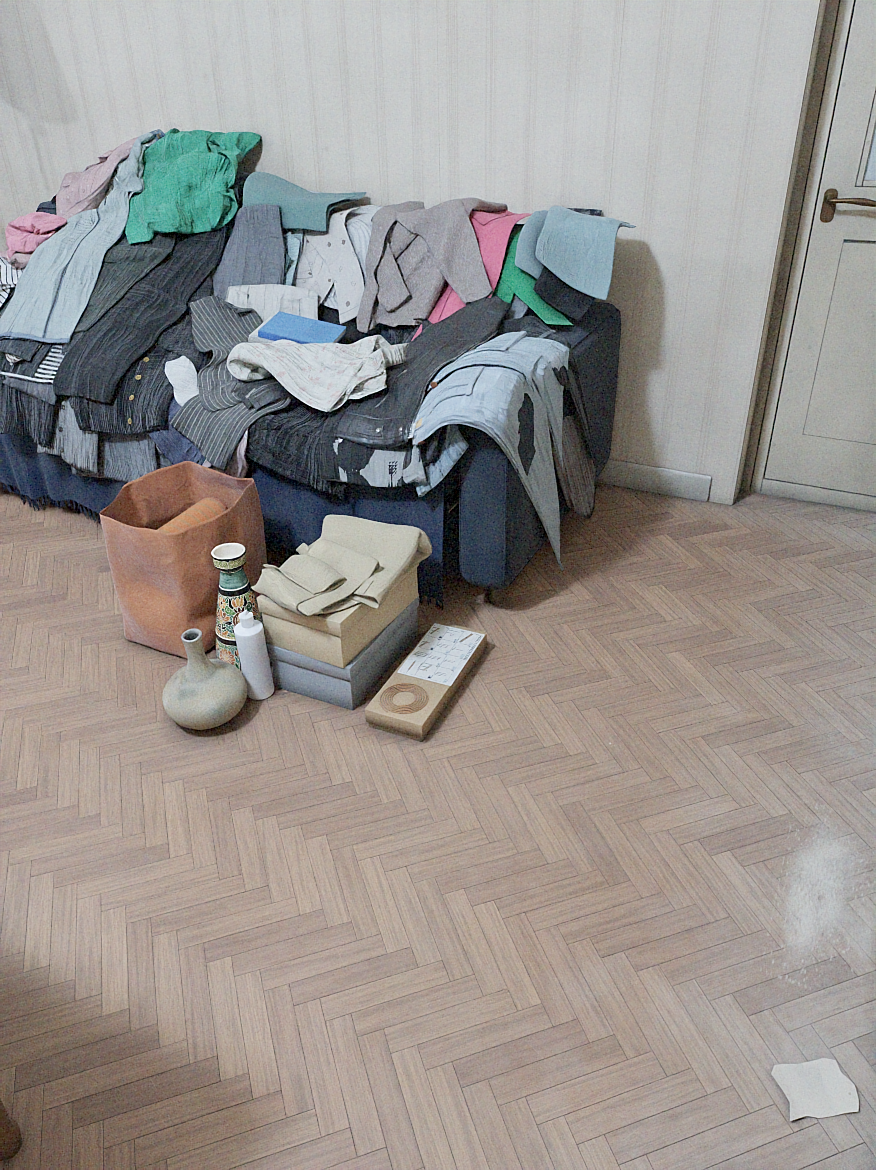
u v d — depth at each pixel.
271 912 1.489
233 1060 1.273
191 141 2.740
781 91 2.160
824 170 2.303
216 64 2.799
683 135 2.302
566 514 2.465
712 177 2.319
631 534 2.588
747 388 2.540
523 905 1.489
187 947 1.436
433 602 2.300
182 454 2.341
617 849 1.586
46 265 2.586
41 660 2.123
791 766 1.755
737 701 1.930
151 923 1.476
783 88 2.155
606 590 2.330
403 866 1.565
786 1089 1.215
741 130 2.238
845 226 2.343
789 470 2.723
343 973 1.388
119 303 2.516
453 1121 1.194
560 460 2.183
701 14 2.158
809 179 2.326
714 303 2.469
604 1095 1.218
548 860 1.569
